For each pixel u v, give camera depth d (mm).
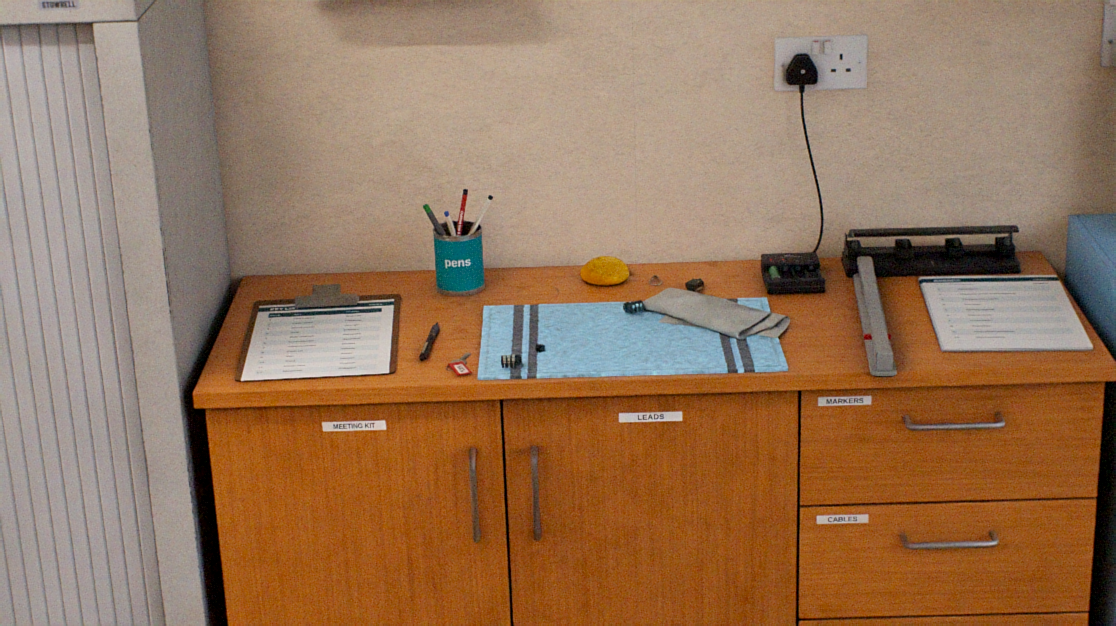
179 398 2827
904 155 3203
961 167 3210
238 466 2871
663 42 3136
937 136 3191
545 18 3122
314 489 2885
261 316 3073
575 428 2848
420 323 3032
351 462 2869
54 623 2986
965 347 2862
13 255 2772
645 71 3153
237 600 2952
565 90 3164
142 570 2954
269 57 3146
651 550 2920
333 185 3223
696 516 2900
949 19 3121
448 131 3190
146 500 2910
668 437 2853
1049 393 2827
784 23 3124
